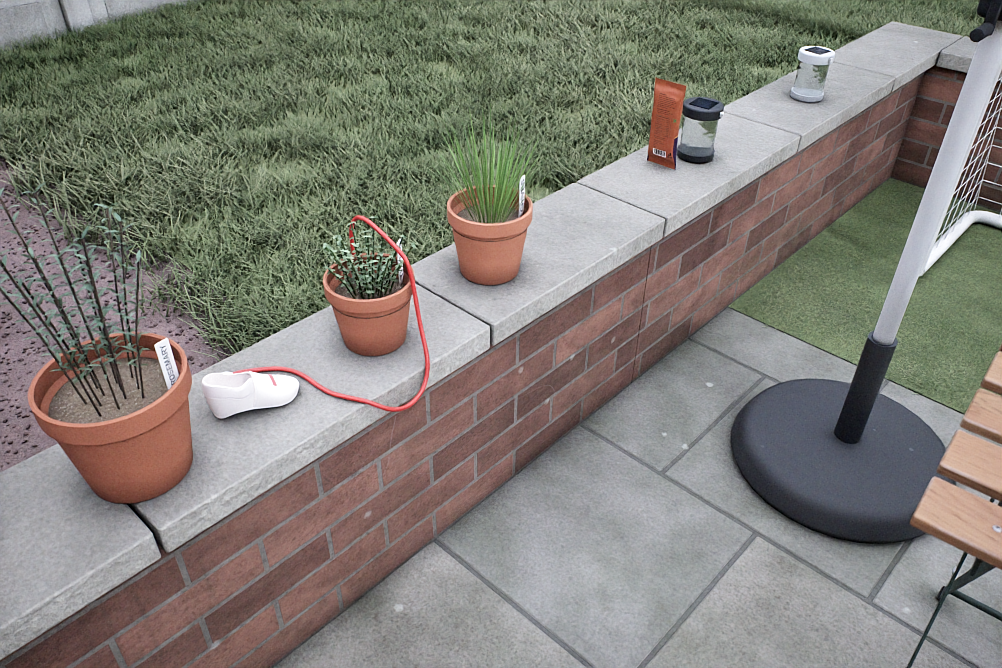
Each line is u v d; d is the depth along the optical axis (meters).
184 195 2.271
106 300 1.915
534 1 3.636
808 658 1.362
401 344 1.289
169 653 1.138
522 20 3.488
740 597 1.457
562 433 1.775
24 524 0.994
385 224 2.061
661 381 1.943
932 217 1.364
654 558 1.524
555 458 1.732
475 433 1.502
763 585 1.478
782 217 2.228
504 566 1.505
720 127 2.038
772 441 1.688
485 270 1.412
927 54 2.534
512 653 1.362
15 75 3.049
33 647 0.959
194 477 1.060
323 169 2.339
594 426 1.814
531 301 1.404
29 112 2.769
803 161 2.166
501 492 1.652
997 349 2.063
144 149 2.517
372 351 1.260
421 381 1.263
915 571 1.507
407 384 1.239
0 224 2.223
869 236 2.519
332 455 1.220
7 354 1.801
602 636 1.391
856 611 1.437
